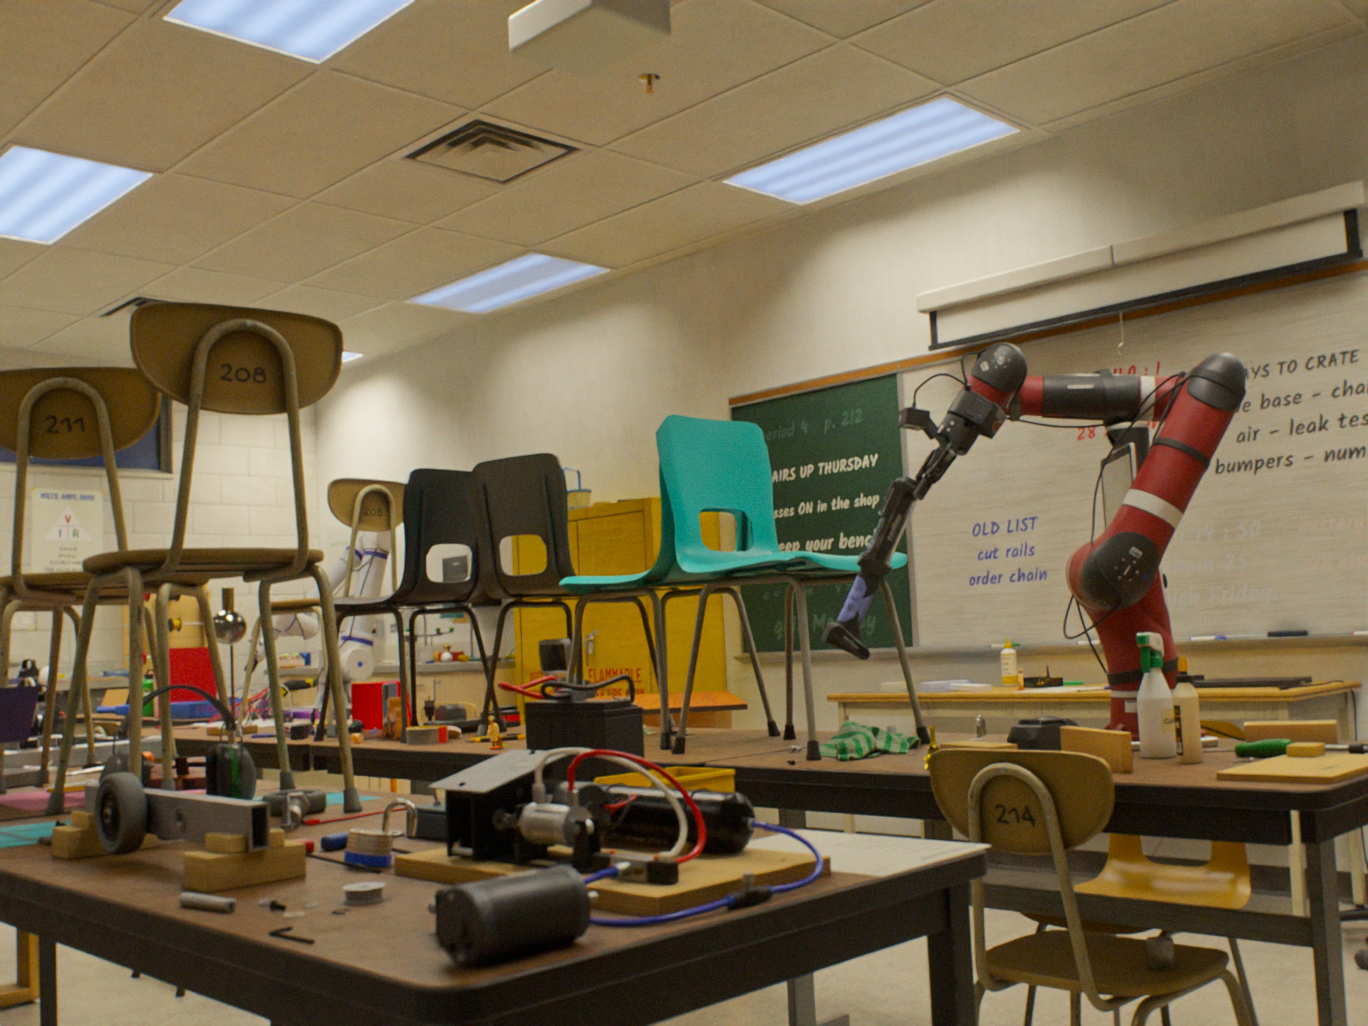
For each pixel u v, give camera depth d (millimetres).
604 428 7292
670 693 6049
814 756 2645
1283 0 4256
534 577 3647
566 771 1944
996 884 2806
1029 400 2684
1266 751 2277
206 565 2178
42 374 2452
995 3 4200
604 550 6567
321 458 9450
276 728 2512
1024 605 5406
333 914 1310
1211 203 4901
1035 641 5366
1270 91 4753
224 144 5066
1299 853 4054
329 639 2189
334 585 6521
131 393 2479
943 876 1443
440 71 4517
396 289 7231
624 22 3195
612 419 7247
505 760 1556
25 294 6967
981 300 5463
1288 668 4664
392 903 1354
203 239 6202
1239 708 4203
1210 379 2438
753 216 6258
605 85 4698
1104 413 2647
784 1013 3535
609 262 6911
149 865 1675
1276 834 1912
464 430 8223
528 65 4503
